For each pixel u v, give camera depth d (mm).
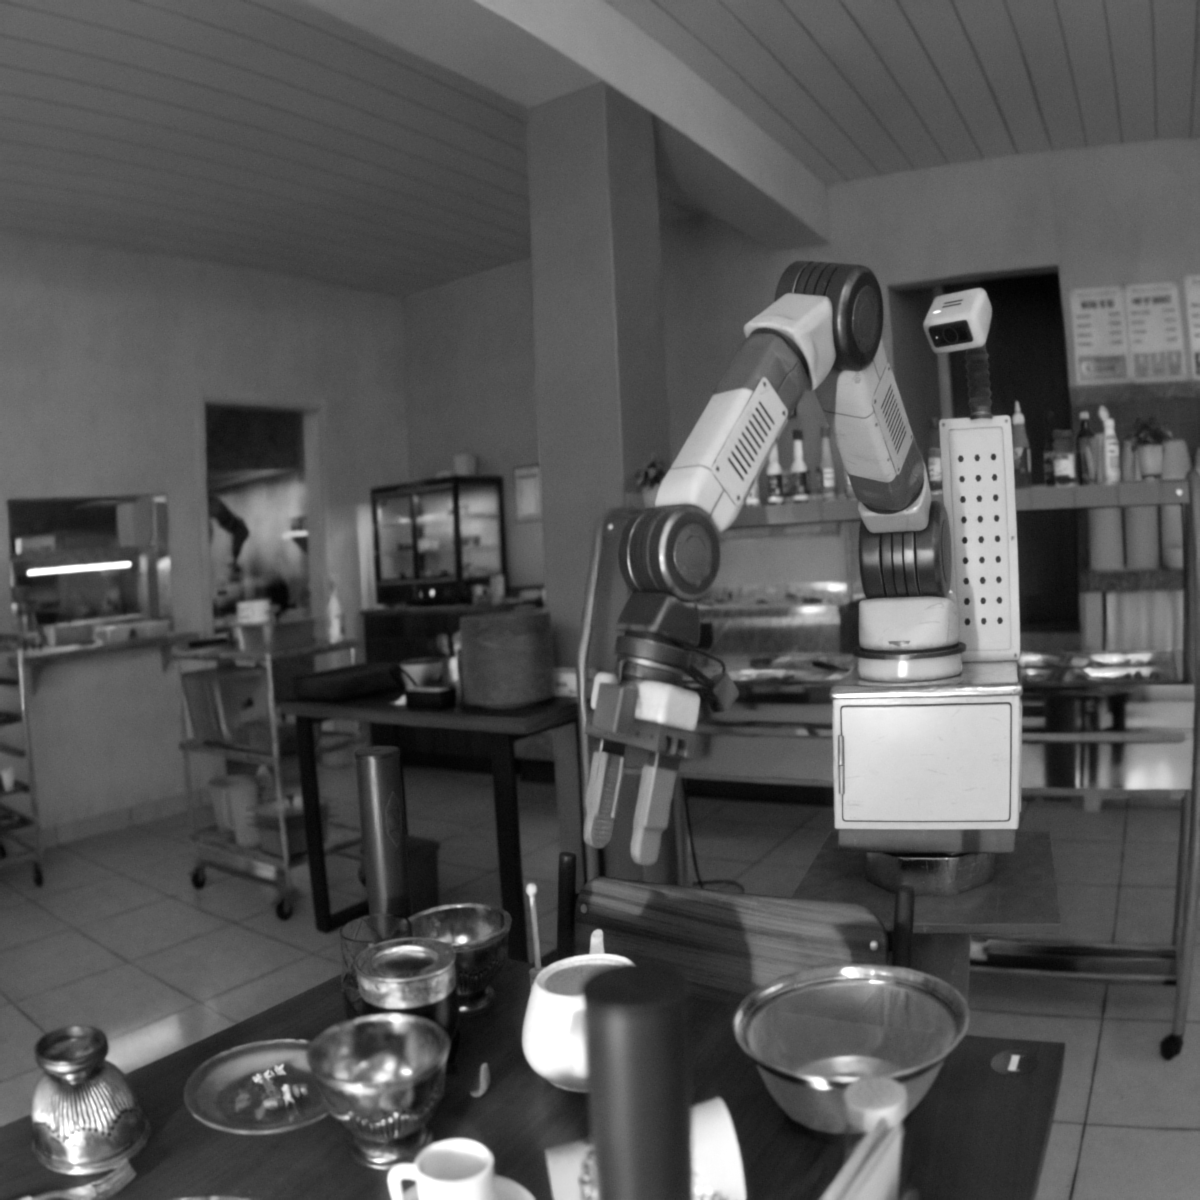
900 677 1205
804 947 985
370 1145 685
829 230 5115
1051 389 5607
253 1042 881
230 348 5574
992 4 3024
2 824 3772
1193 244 4034
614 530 2907
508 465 6477
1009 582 1297
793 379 917
